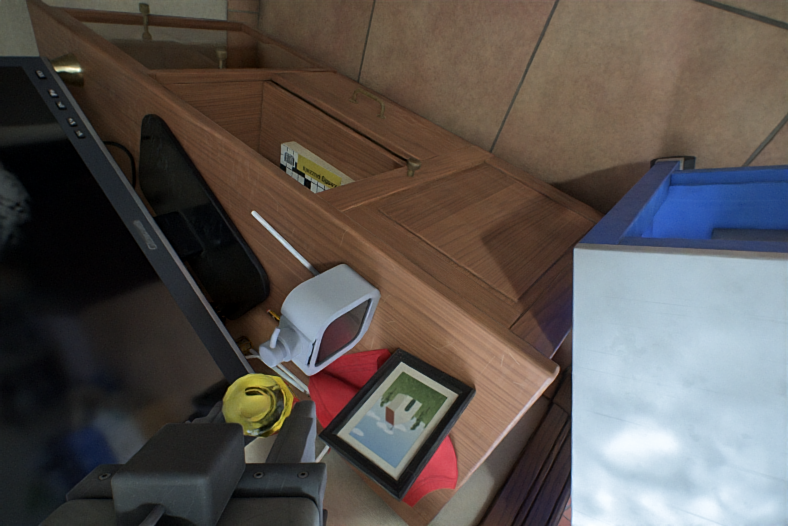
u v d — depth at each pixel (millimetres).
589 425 458
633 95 799
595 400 442
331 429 470
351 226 534
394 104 1105
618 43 783
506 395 470
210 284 800
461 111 1023
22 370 517
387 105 998
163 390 593
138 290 633
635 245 380
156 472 133
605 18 781
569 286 587
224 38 1204
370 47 1111
